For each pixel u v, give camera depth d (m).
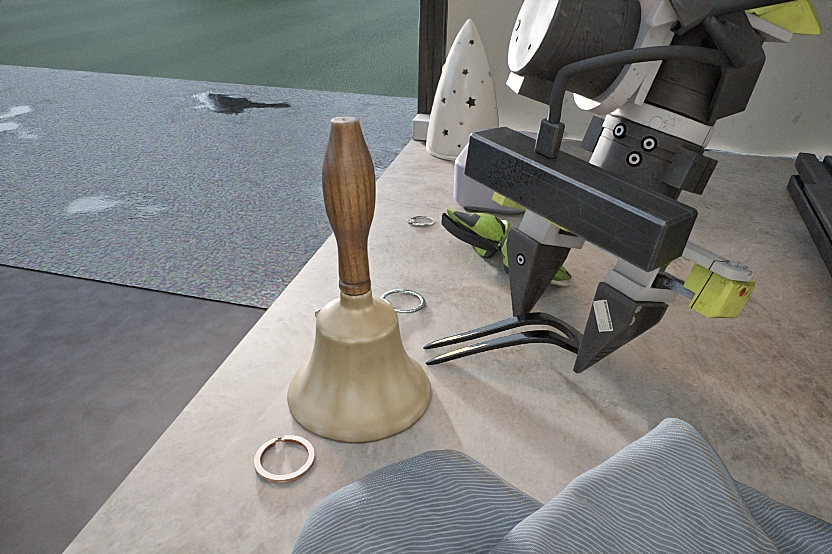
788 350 0.401
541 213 0.318
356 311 0.320
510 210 0.574
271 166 2.869
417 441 0.324
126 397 1.467
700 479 0.259
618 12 0.299
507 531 0.260
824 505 0.292
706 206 0.609
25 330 1.700
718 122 0.754
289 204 2.483
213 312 1.794
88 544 0.268
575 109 0.779
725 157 0.743
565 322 0.401
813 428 0.338
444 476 0.267
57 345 1.642
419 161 0.712
